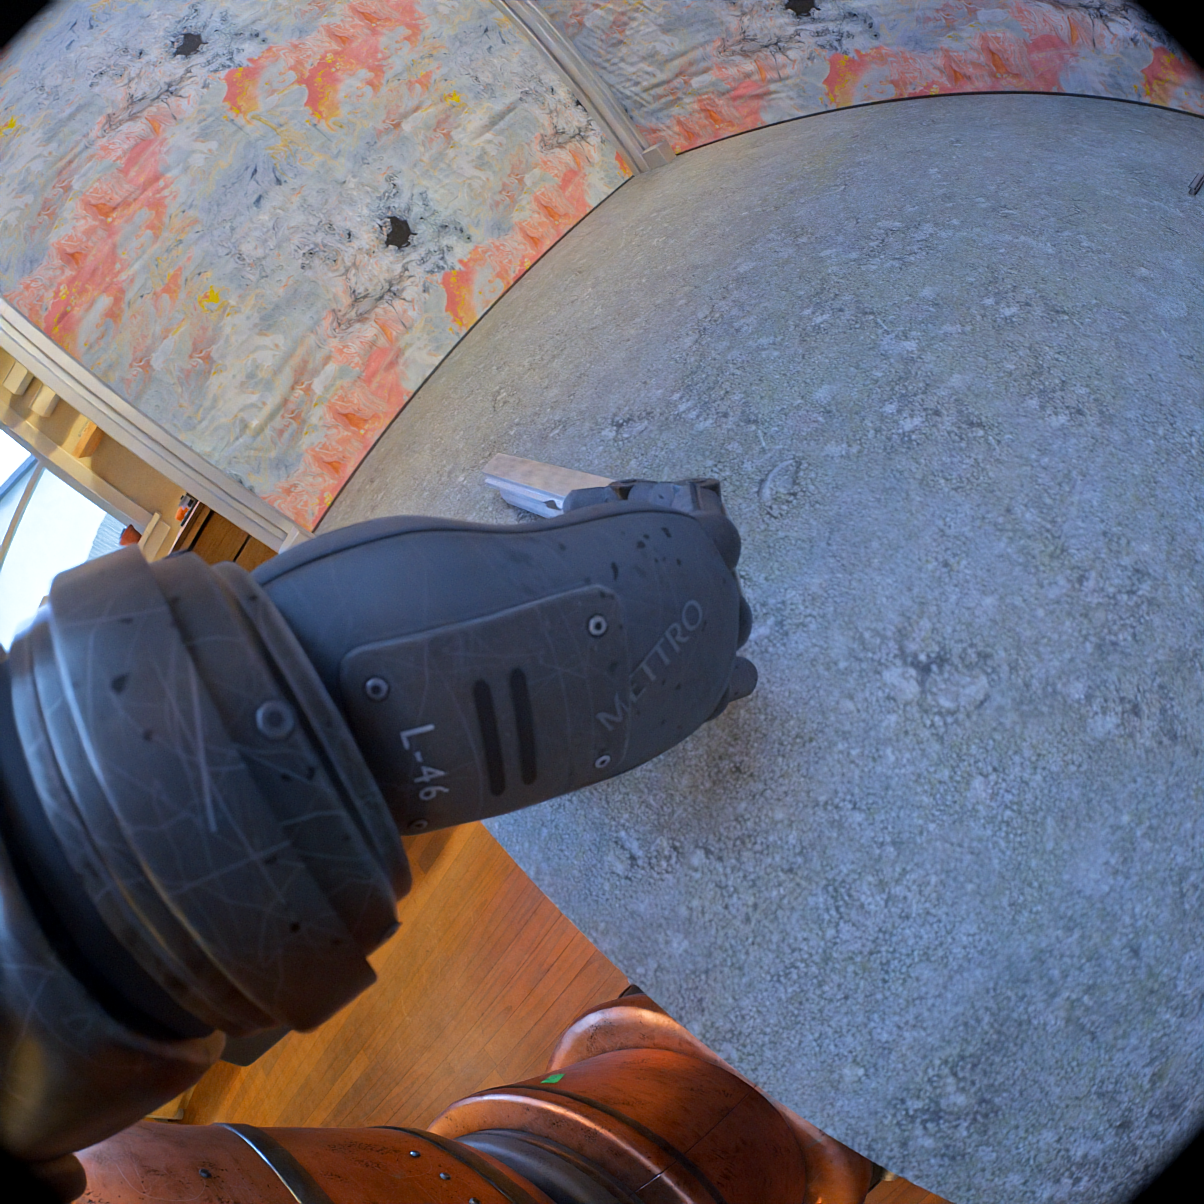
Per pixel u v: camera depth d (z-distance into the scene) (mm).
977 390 159
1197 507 84
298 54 309
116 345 344
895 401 182
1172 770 69
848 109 410
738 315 279
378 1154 173
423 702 59
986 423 151
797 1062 93
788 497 193
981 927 87
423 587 60
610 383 321
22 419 904
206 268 382
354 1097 876
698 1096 350
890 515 162
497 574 65
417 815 65
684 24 390
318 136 390
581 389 340
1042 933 76
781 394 224
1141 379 109
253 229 398
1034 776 98
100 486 1198
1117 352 119
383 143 444
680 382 276
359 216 472
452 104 469
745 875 134
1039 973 70
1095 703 93
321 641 54
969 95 283
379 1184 140
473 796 68
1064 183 163
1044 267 156
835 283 242
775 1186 240
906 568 150
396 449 528
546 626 66
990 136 228
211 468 440
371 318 535
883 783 124
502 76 485
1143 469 103
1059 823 87
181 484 421
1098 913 68
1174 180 96
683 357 288
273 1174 111
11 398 852
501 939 956
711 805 152
